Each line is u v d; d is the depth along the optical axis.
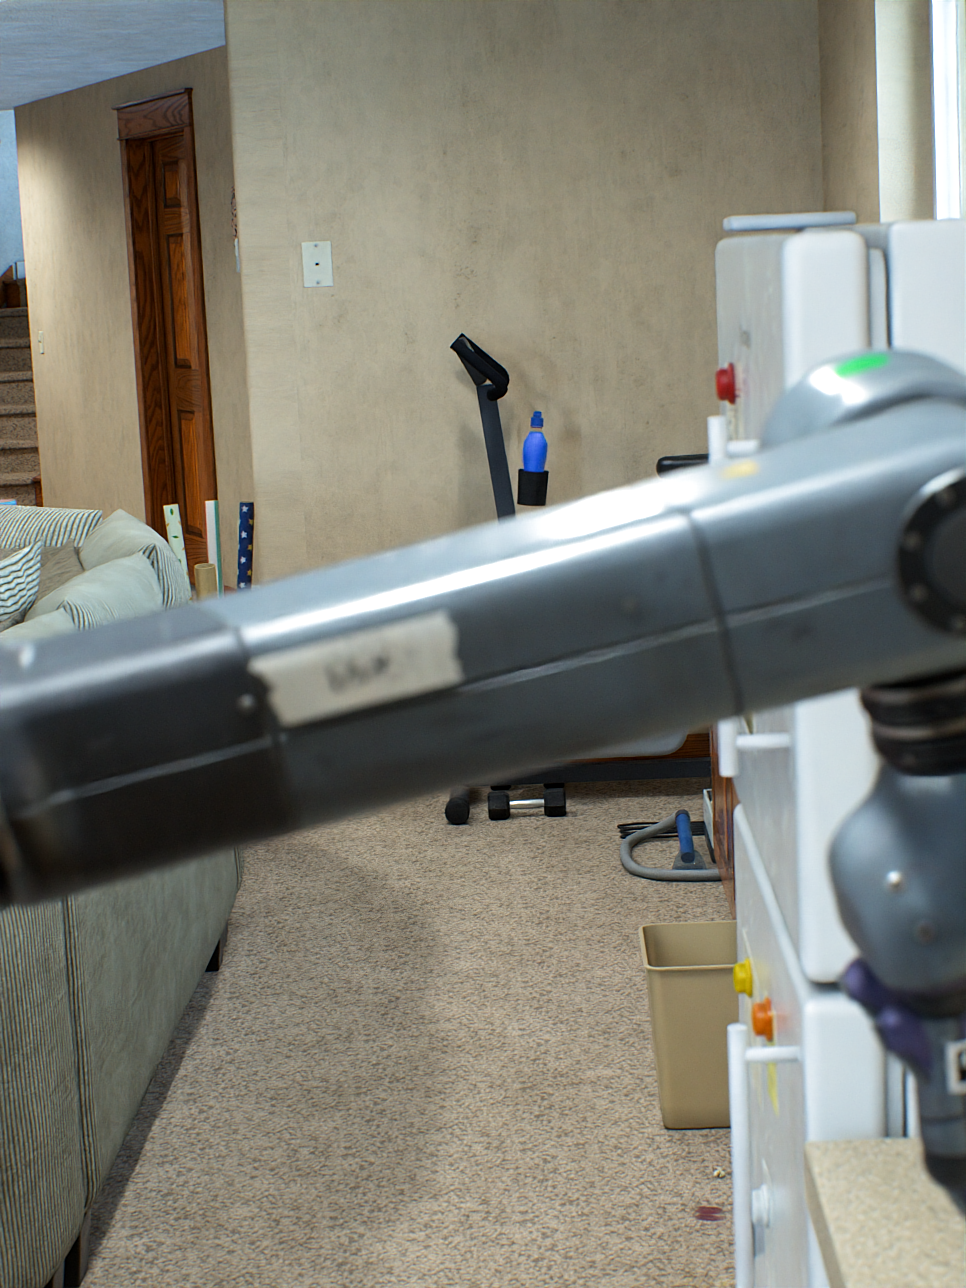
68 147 11.799
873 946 0.771
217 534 6.956
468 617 0.661
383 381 6.644
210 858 4.701
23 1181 3.139
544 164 6.537
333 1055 4.514
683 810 5.896
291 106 6.529
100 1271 3.585
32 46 9.327
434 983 4.930
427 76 6.507
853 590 0.664
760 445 0.774
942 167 5.408
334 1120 4.172
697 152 6.522
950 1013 0.770
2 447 13.586
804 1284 1.574
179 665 0.661
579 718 0.670
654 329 6.602
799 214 1.917
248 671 0.661
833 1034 1.506
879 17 5.397
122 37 9.158
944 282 1.429
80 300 11.903
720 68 6.484
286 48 6.505
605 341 6.611
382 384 6.646
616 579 0.661
